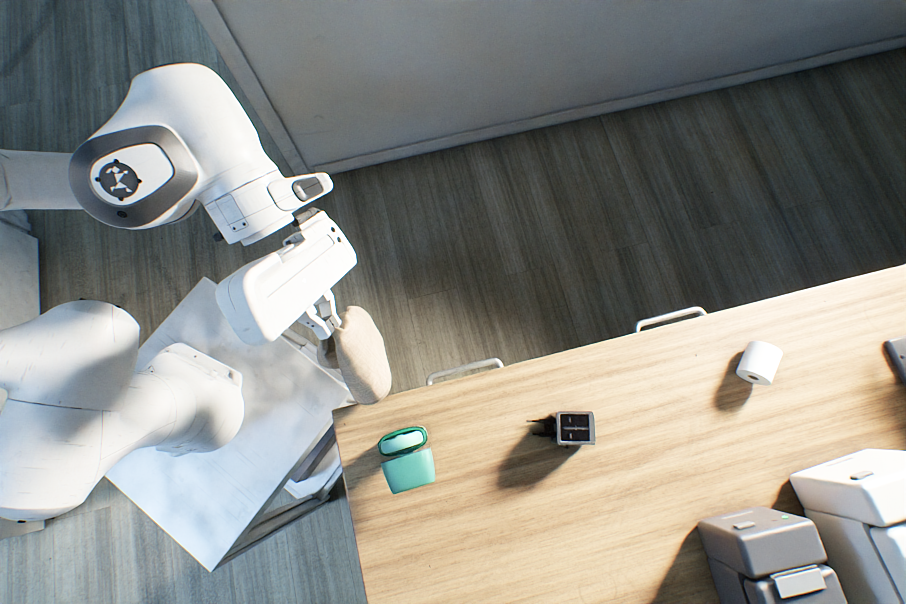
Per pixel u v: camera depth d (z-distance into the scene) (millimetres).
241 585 1491
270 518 1083
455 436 705
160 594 1487
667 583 651
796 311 747
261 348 920
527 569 658
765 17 1605
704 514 673
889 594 560
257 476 859
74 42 2037
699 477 685
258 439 876
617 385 721
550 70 1601
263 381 903
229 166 474
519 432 705
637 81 1776
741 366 699
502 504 680
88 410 539
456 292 1729
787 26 1680
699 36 1616
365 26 1255
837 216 1789
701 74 1832
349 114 1570
